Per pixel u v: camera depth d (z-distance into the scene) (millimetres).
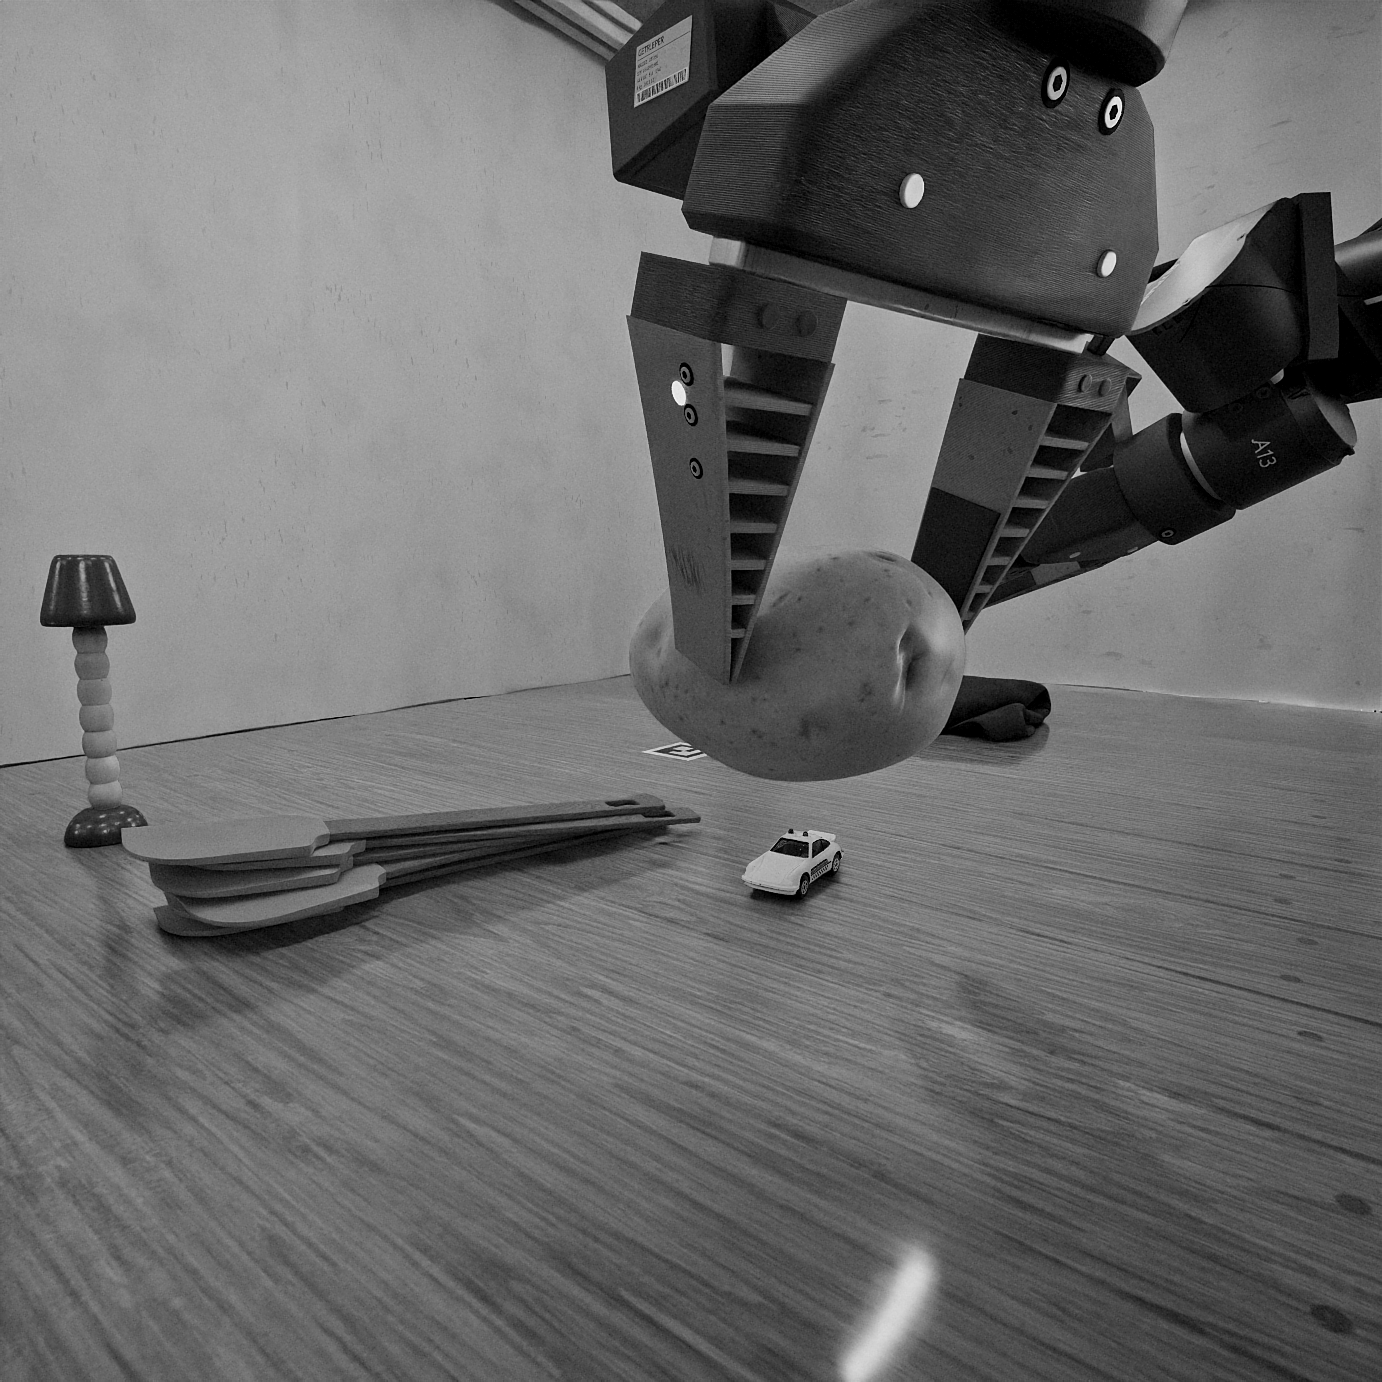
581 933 389
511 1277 203
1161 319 388
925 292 194
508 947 375
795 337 166
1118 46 166
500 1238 214
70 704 733
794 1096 271
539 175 1062
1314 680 990
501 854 480
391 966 357
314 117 846
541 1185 232
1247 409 401
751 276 155
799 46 164
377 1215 222
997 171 173
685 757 732
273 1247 211
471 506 1026
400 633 972
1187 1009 323
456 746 776
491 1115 262
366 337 905
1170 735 827
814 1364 181
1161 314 391
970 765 706
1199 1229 217
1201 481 437
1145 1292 199
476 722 890
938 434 1238
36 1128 255
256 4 801
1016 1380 177
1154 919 404
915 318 1248
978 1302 196
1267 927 396
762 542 194
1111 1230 217
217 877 388
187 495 793
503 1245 212
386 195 915
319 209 857
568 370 1119
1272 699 1024
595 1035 305
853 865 475
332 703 915
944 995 334
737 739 225
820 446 1360
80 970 353
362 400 906
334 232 868
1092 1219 221
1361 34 911
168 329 769
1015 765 706
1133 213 202
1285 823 552
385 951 371
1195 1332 188
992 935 387
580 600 1168
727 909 415
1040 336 223
